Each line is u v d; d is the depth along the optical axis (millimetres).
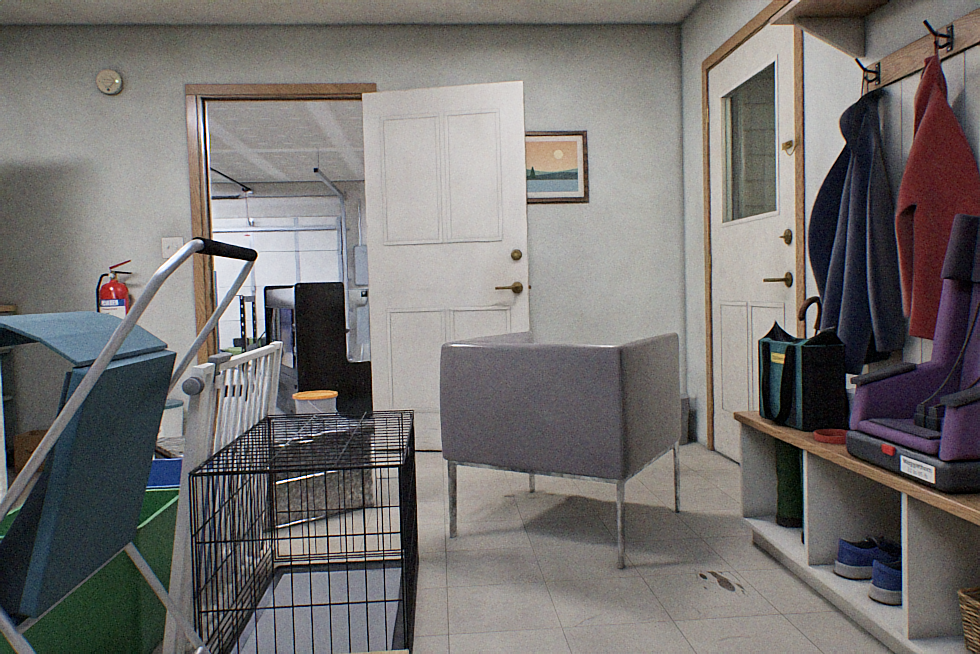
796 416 2205
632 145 4241
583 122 4215
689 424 4294
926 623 1649
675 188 4269
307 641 1873
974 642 1565
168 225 4070
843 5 2334
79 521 1224
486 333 4001
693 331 4178
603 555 2447
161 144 4050
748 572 2271
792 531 2375
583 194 4225
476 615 2023
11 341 1341
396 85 4130
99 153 4028
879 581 1835
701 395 4082
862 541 2041
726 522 2749
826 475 2082
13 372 4028
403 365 4092
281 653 1815
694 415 4204
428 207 4026
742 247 3481
